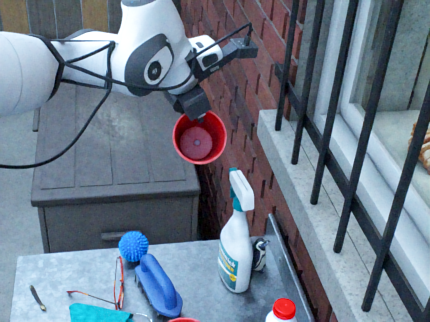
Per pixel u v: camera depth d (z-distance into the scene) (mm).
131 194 1966
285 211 1369
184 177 2045
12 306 1237
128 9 950
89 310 1176
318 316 1189
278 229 1376
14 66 734
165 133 2264
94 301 1260
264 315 1256
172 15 977
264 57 1471
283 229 1397
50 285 1290
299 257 1288
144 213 2038
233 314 1253
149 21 948
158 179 2027
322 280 1017
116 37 954
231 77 1853
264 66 1476
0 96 728
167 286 1199
